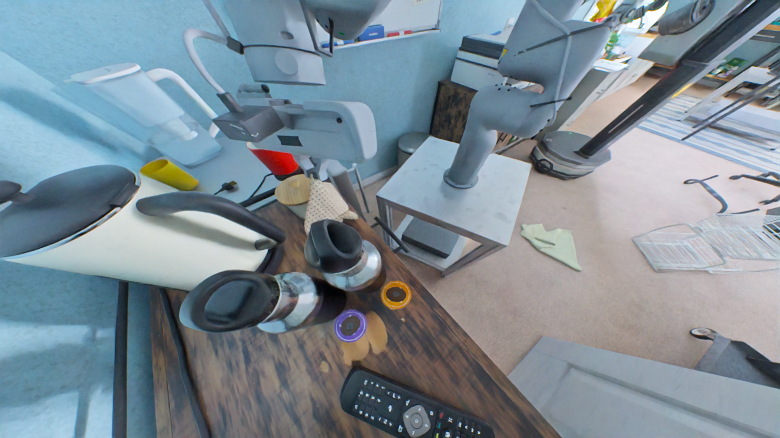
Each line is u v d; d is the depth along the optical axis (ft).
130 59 1.532
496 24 3.369
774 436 0.947
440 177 2.074
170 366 0.788
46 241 0.401
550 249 3.917
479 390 0.733
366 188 5.085
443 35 2.983
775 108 7.828
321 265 0.397
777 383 2.303
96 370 0.713
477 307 3.326
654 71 10.363
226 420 0.688
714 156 5.779
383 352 0.817
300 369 0.783
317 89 2.598
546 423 0.671
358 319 0.795
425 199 1.891
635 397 1.526
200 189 1.523
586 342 2.963
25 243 0.390
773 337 2.906
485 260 3.843
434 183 2.021
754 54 7.984
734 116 6.210
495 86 1.174
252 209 1.390
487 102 1.195
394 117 3.824
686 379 1.388
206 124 2.192
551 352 2.569
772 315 3.095
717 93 6.083
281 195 1.060
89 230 0.442
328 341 0.844
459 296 3.445
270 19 0.447
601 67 4.298
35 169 0.962
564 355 2.376
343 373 0.774
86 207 0.443
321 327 0.878
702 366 2.401
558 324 3.129
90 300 0.833
